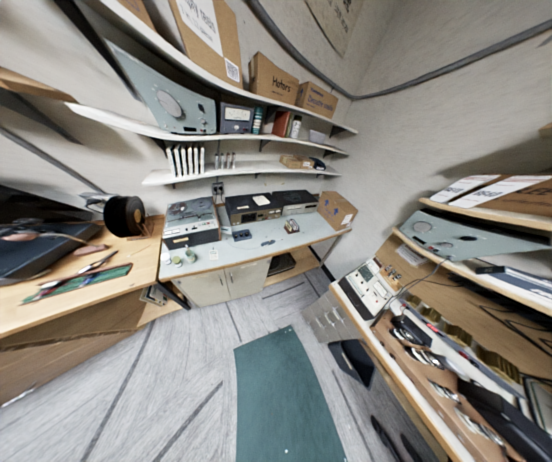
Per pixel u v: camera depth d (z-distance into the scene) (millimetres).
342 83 969
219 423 868
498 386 700
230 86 555
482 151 688
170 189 968
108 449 834
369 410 1037
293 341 1221
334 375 1083
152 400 894
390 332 647
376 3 844
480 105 694
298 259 1959
